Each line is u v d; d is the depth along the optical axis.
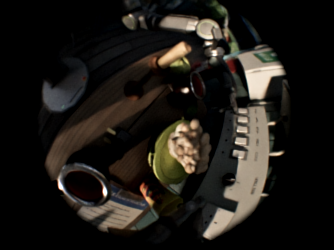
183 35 1.909
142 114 0.248
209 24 0.122
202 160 0.112
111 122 0.194
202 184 0.199
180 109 0.342
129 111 0.224
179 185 0.278
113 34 0.819
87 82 0.550
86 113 0.156
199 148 0.123
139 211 0.204
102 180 0.084
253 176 0.113
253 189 0.088
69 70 0.411
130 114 0.225
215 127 0.379
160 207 0.131
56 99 0.357
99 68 0.790
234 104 0.191
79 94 0.509
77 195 0.056
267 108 0.210
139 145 0.237
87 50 0.640
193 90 0.213
